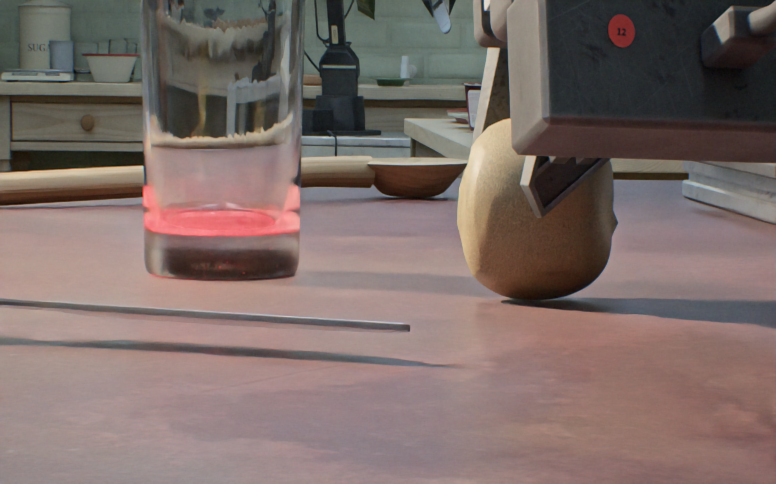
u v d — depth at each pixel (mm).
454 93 5964
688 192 1214
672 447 431
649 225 1017
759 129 489
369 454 418
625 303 687
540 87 479
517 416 466
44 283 723
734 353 571
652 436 443
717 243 920
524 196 670
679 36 487
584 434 444
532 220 670
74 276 747
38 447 421
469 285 735
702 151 503
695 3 490
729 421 463
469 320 636
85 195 1092
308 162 1157
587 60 481
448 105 5995
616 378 523
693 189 1201
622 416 467
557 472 403
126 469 400
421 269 789
